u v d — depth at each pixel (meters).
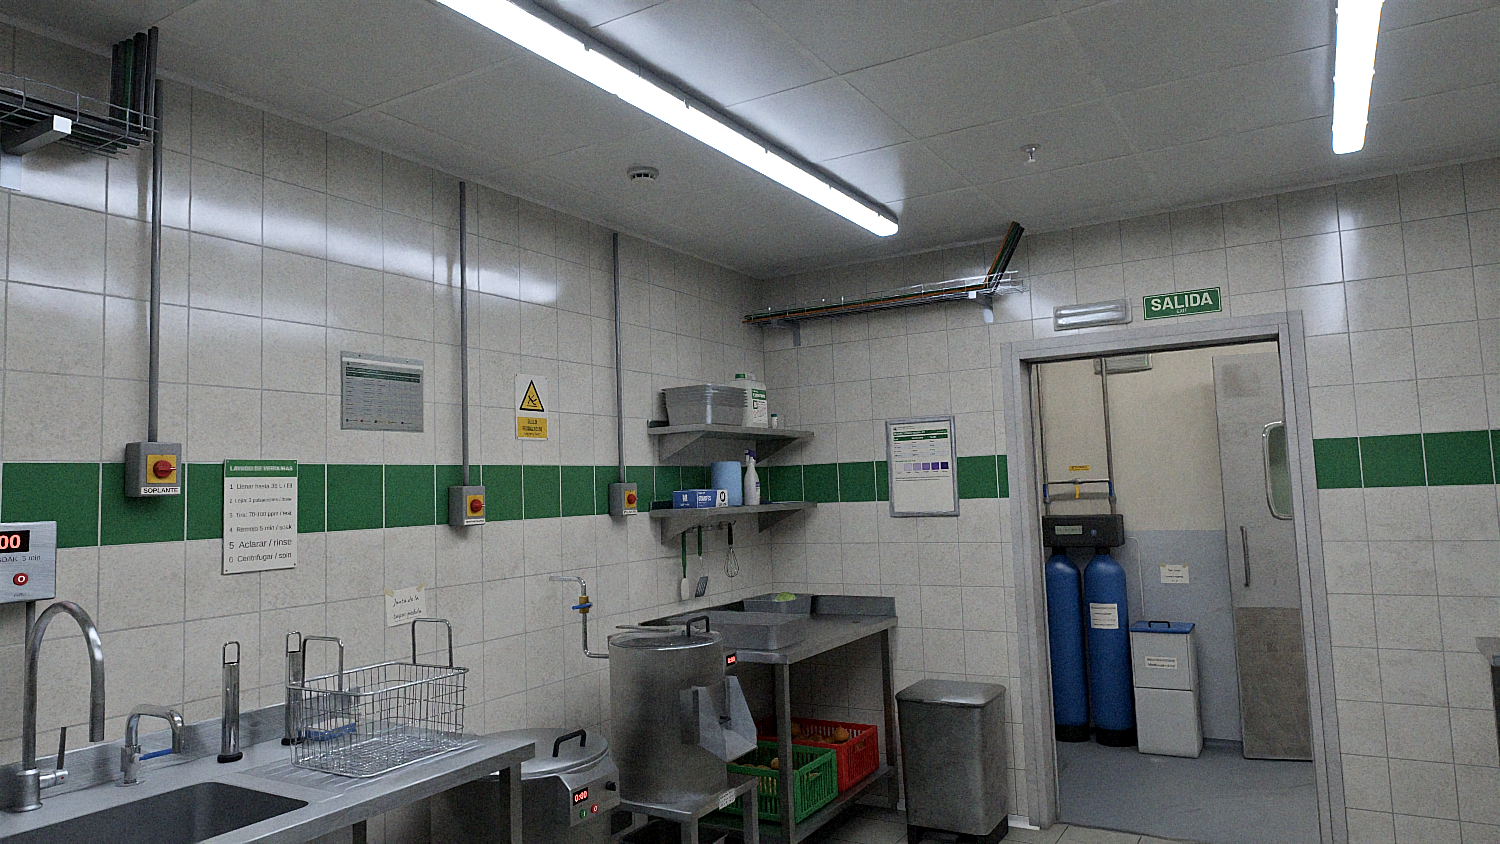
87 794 2.122
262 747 2.482
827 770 3.966
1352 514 3.669
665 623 4.097
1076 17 2.367
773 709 4.784
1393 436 3.615
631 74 2.488
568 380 3.712
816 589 4.820
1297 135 3.257
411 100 2.713
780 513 4.800
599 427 3.851
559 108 2.806
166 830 2.113
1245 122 3.119
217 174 2.566
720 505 4.161
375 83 2.595
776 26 2.354
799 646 3.764
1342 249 3.734
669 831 3.485
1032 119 3.026
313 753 2.419
